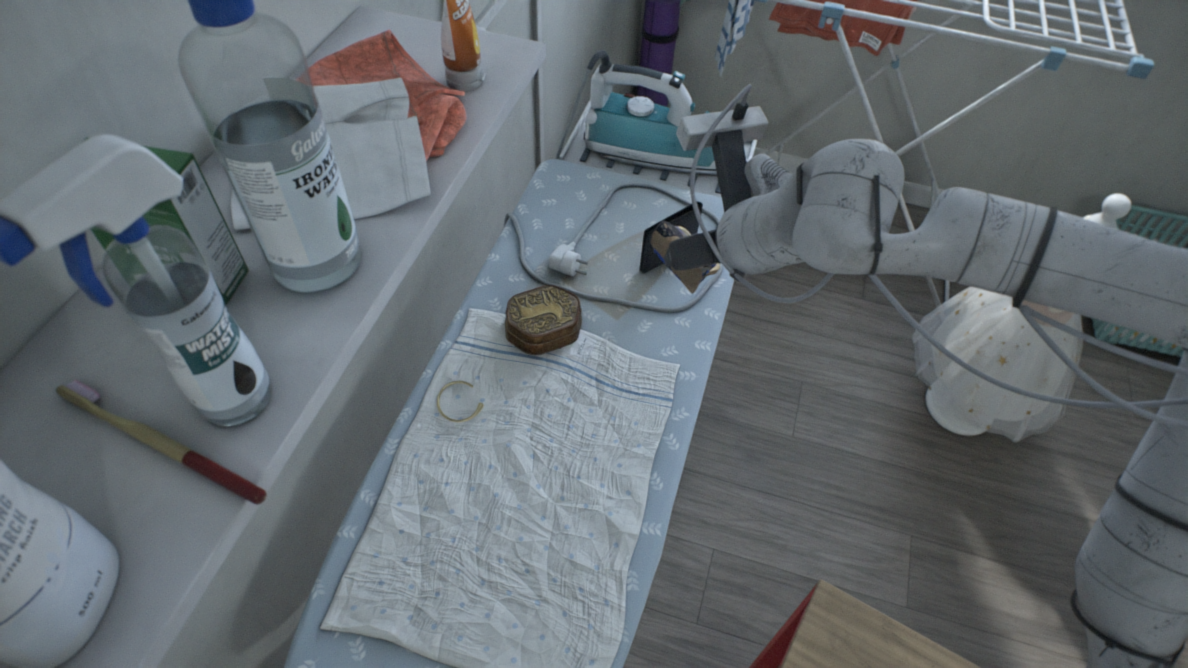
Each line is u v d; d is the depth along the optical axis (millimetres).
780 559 1836
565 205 1255
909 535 1885
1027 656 1709
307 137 499
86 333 572
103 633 438
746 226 684
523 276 1154
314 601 842
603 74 1276
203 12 429
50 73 528
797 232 578
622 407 1013
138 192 387
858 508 1926
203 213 542
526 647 818
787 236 641
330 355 567
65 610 408
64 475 499
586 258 1182
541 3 1489
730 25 1839
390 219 658
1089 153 2320
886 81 2350
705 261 774
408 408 1002
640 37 2498
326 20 827
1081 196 2439
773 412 2097
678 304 1130
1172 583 544
